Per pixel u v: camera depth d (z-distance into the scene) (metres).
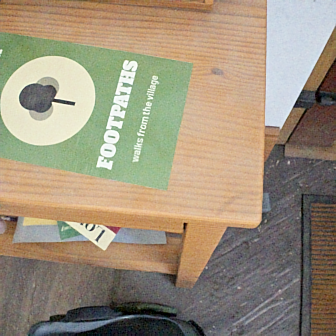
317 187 1.266
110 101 0.456
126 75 0.464
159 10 0.488
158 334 1.154
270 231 1.232
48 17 0.485
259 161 0.440
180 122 0.450
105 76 0.464
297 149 1.293
